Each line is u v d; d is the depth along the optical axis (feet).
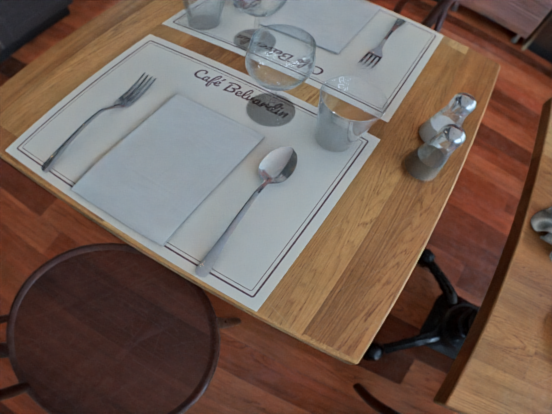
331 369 3.465
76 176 1.443
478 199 4.482
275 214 1.465
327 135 1.649
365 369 3.491
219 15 1.942
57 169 1.447
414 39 2.035
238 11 1.972
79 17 5.212
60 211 3.850
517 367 1.285
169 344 2.089
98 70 1.694
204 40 1.841
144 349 2.058
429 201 1.567
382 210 1.524
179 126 1.575
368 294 1.369
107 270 2.232
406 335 3.677
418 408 3.345
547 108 1.995
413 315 3.776
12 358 1.892
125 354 2.030
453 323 3.352
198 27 1.881
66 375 1.921
